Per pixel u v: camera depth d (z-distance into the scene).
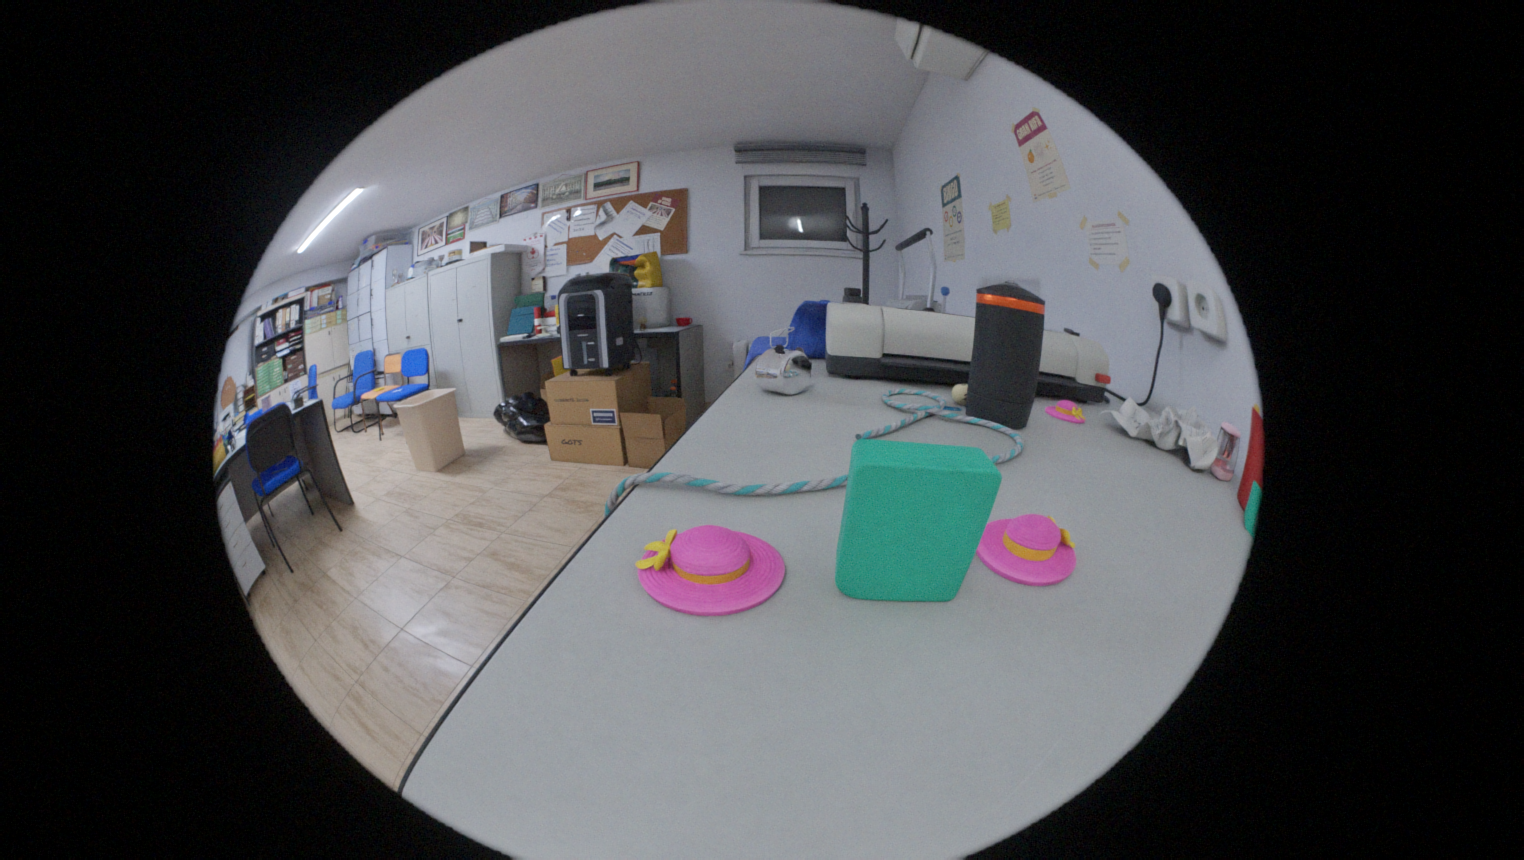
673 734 0.075
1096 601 0.101
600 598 0.124
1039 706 0.067
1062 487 0.188
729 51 0.858
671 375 3.098
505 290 2.848
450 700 0.724
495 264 2.634
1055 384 0.373
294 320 2.256
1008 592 0.117
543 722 0.073
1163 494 0.165
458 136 1.199
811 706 0.084
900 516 0.107
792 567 0.141
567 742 0.068
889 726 0.075
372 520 1.548
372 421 3.307
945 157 1.148
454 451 2.312
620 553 0.148
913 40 0.382
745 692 0.090
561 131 1.645
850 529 0.112
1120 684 0.059
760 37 0.703
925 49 0.406
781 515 0.175
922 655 0.097
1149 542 0.124
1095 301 0.522
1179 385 0.313
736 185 2.455
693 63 0.977
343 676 0.598
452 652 0.909
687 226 2.656
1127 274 0.389
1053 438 0.265
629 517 0.173
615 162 2.455
